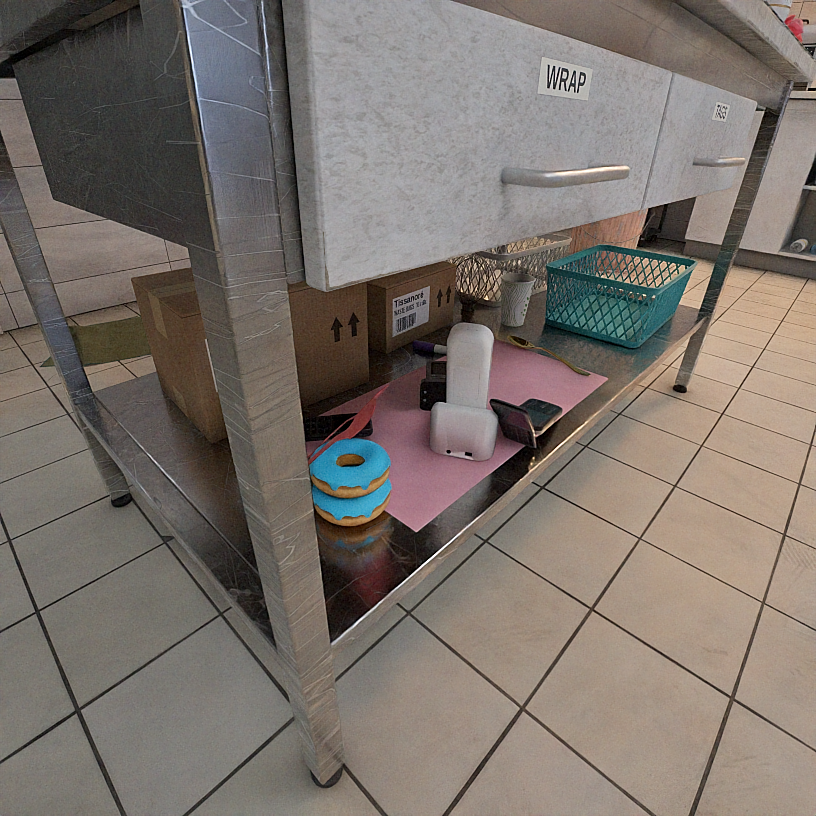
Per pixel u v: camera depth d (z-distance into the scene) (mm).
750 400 1305
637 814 499
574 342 1029
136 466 637
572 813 501
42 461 1018
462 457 659
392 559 507
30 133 1496
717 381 1402
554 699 608
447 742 563
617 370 913
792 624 701
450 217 280
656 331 1096
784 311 1985
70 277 1737
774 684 622
